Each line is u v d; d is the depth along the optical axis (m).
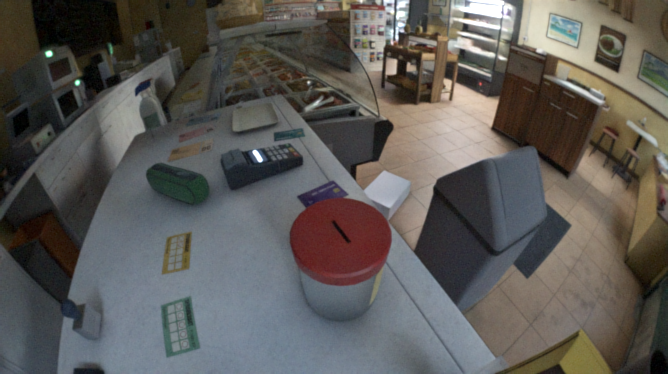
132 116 2.481
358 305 0.259
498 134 2.625
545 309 0.971
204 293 0.311
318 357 0.248
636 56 1.299
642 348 0.394
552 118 1.888
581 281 1.030
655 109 1.250
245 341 0.260
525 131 2.271
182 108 1.207
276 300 0.309
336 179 0.513
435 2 4.649
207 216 0.436
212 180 0.525
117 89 2.042
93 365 0.183
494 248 0.657
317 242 0.235
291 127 0.720
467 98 3.652
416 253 1.153
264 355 0.248
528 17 2.830
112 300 0.277
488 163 0.644
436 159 2.186
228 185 0.509
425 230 1.038
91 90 1.762
